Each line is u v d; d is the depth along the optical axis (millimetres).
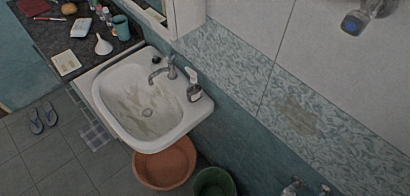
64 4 1367
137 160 1635
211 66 918
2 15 1518
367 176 621
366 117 522
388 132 502
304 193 933
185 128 995
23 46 1716
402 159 513
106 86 1170
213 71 929
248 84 798
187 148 1739
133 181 1676
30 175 1696
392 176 560
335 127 609
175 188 1652
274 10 546
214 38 795
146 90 1262
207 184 1660
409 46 384
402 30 379
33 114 1952
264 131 895
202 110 1040
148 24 1150
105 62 1234
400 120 467
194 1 682
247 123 961
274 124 816
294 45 560
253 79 761
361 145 577
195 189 1495
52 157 1768
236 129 1073
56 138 1853
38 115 1965
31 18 1379
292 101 679
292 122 734
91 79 1240
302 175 867
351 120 558
